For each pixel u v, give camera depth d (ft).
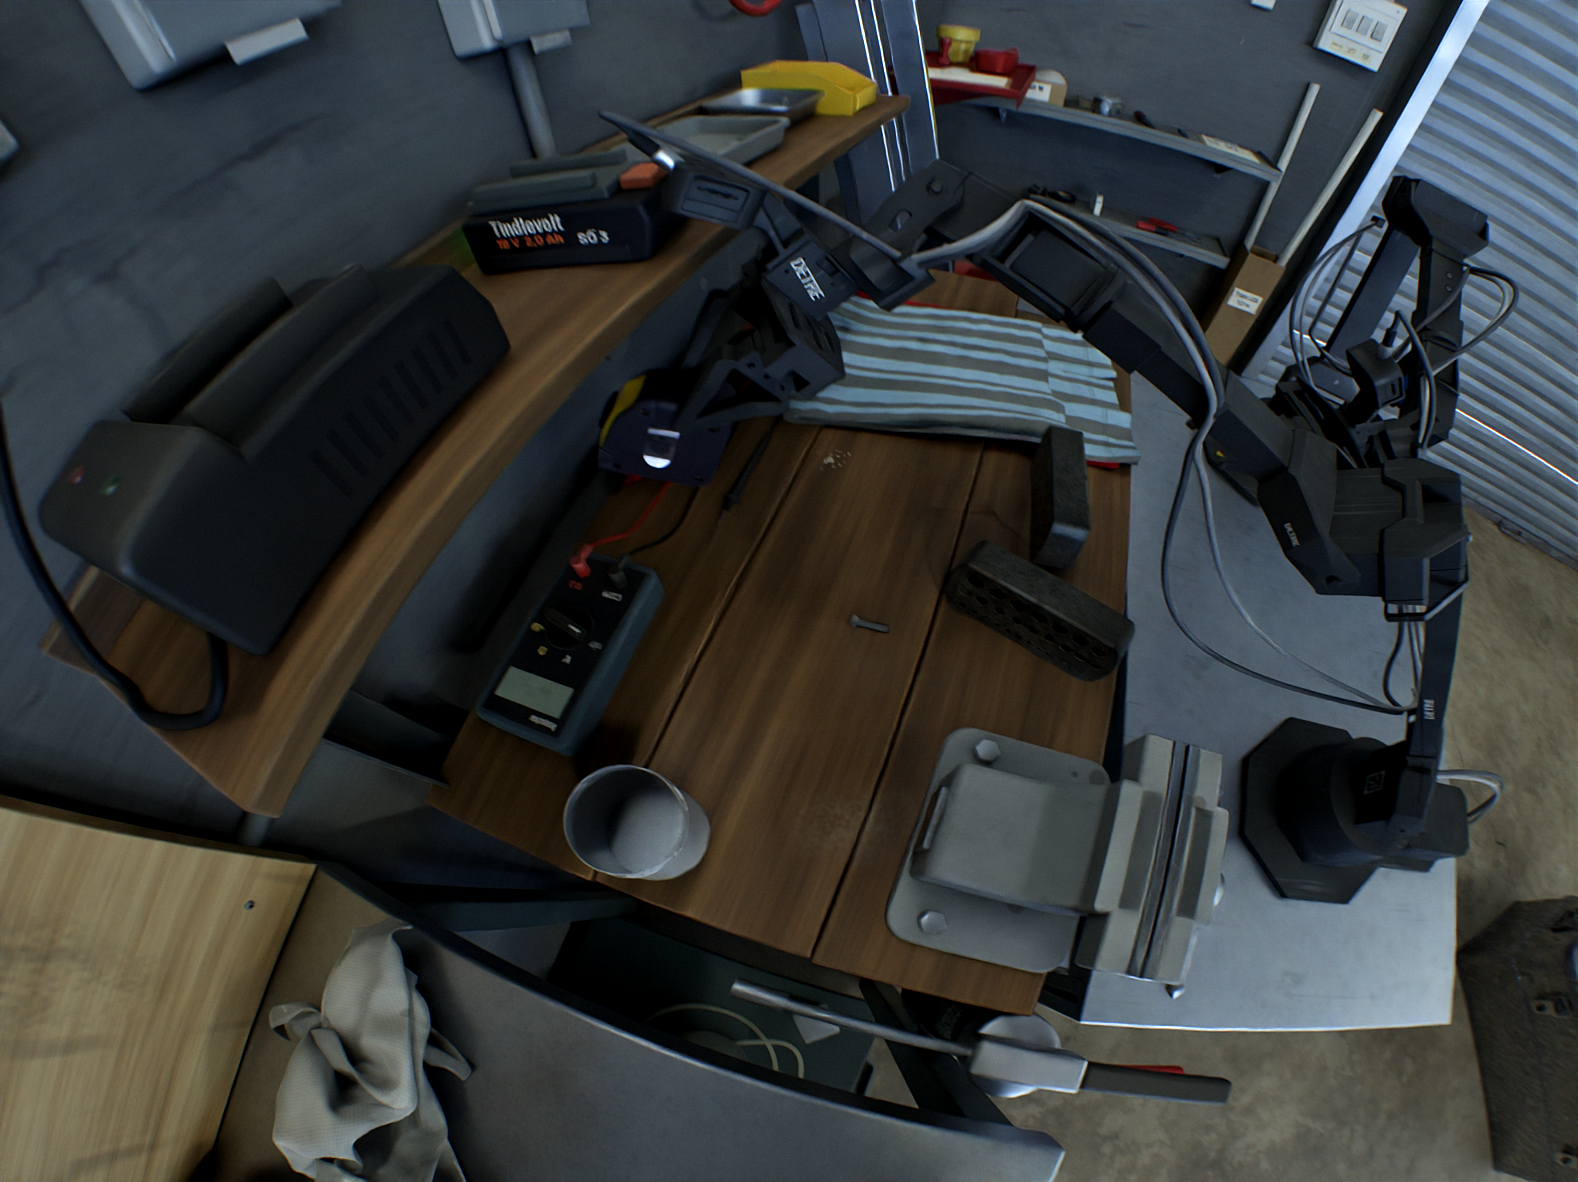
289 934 1.012
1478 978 2.601
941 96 2.603
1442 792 1.313
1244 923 1.362
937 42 3.502
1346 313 1.505
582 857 1.027
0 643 0.445
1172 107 3.344
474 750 1.397
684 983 2.903
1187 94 3.166
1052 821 1.032
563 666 1.368
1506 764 3.582
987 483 1.756
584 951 2.981
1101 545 1.644
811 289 0.941
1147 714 1.685
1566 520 4.300
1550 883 2.964
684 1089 0.905
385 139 0.712
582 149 1.180
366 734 1.163
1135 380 2.445
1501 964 2.421
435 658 1.521
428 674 1.510
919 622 1.538
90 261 0.393
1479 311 3.271
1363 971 1.233
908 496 1.736
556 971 3.047
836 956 1.167
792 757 1.382
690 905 1.227
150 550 0.362
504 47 0.761
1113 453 1.747
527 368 0.755
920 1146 0.838
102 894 0.569
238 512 0.446
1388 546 0.684
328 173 0.659
